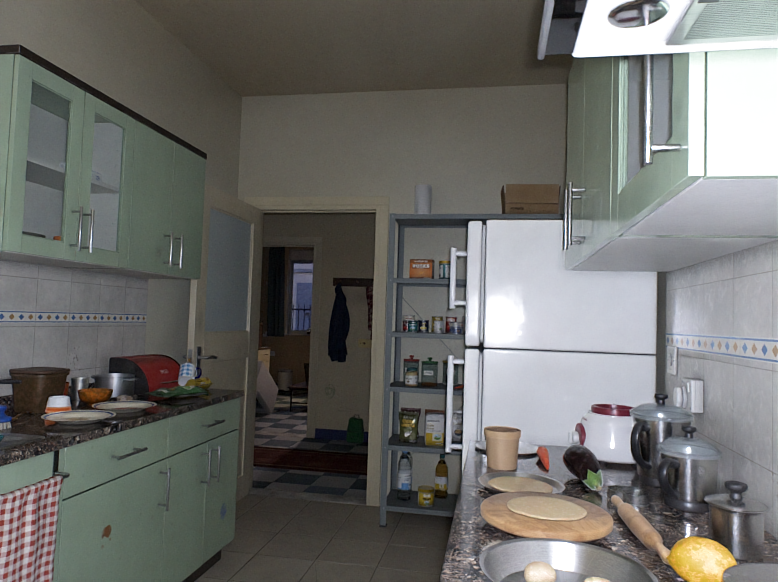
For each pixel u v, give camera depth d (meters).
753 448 1.264
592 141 1.456
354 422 6.075
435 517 3.866
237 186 4.379
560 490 1.394
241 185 4.385
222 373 3.795
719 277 1.479
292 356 10.284
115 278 2.986
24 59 1.993
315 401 6.286
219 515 2.916
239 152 4.399
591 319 1.998
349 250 6.325
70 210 2.223
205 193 3.497
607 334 1.986
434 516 3.885
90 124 2.321
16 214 1.974
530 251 2.048
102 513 2.038
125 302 3.071
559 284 2.024
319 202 4.253
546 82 3.981
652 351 1.957
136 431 2.222
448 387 2.108
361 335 6.249
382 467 3.673
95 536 2.005
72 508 1.892
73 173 2.234
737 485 1.058
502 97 4.067
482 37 3.382
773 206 0.865
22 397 2.241
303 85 4.169
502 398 2.037
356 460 5.337
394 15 3.170
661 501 1.364
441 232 4.091
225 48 3.629
